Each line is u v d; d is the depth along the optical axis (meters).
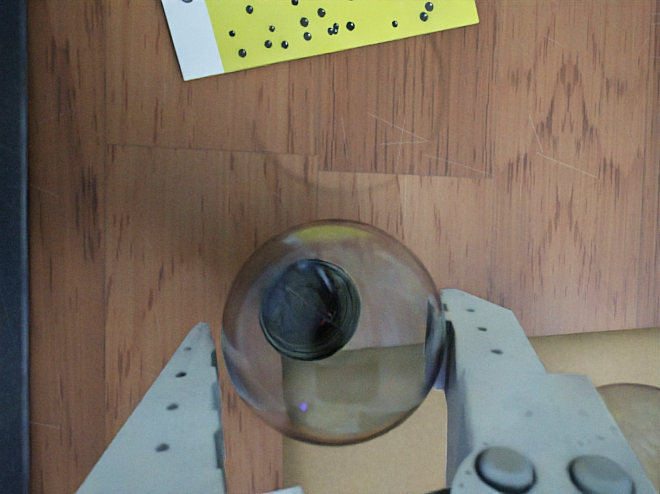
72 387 0.138
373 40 0.153
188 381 0.090
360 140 0.155
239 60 0.144
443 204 0.162
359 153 0.155
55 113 0.134
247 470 0.151
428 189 0.161
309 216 0.152
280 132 0.149
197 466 0.069
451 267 0.164
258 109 0.147
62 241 0.136
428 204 0.161
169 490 0.065
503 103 0.166
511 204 0.168
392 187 0.158
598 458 0.054
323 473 0.156
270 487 0.153
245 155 0.147
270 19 0.145
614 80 0.175
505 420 0.062
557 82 0.170
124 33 0.137
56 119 0.134
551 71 0.169
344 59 0.152
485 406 0.064
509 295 0.169
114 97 0.137
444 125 0.161
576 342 0.176
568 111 0.172
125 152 0.139
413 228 0.160
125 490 0.065
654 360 0.185
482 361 0.092
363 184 0.155
